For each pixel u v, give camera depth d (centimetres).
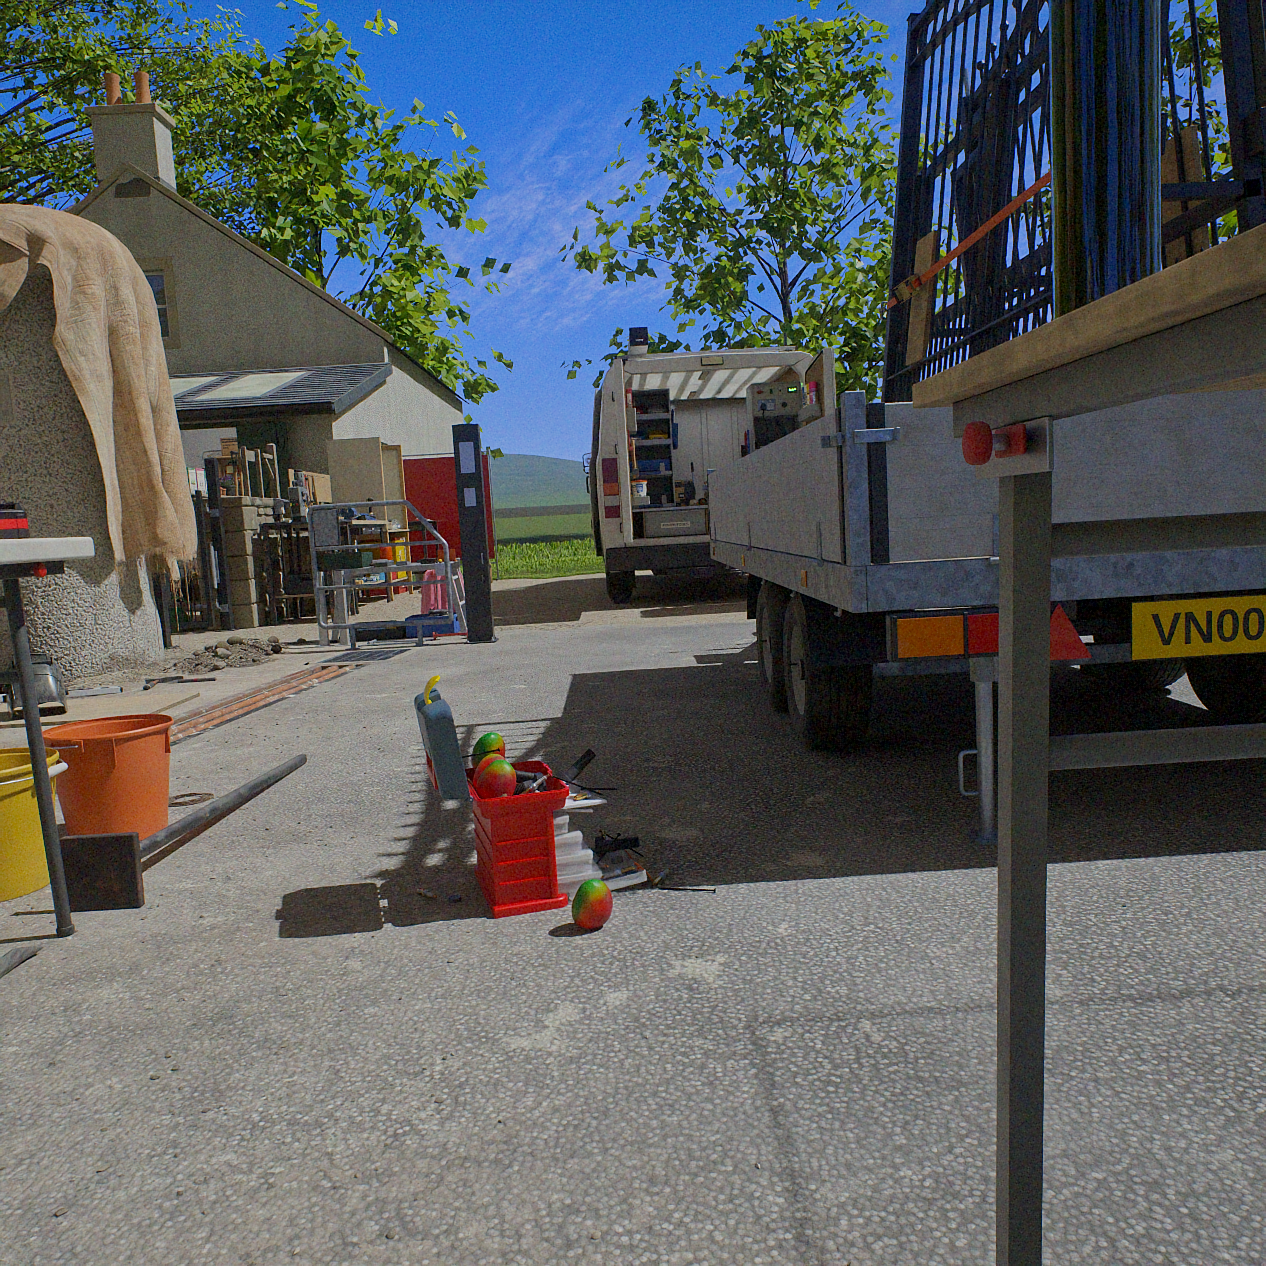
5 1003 167.9
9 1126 131.6
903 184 372.6
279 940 187.7
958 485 199.0
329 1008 159.4
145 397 590.1
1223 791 245.6
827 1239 102.7
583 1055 140.9
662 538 849.6
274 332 1442.9
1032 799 71.2
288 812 275.7
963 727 331.5
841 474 202.9
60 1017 161.7
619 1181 113.6
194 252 1429.1
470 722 389.4
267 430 1142.9
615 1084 133.2
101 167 1414.7
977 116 317.2
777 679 358.4
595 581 1274.9
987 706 216.4
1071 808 239.2
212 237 1427.6
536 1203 110.7
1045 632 69.2
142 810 256.1
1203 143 242.3
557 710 404.0
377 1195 113.6
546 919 190.3
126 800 252.9
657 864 217.1
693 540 848.5
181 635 844.8
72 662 576.4
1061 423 198.2
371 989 165.2
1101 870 198.8
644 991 159.0
